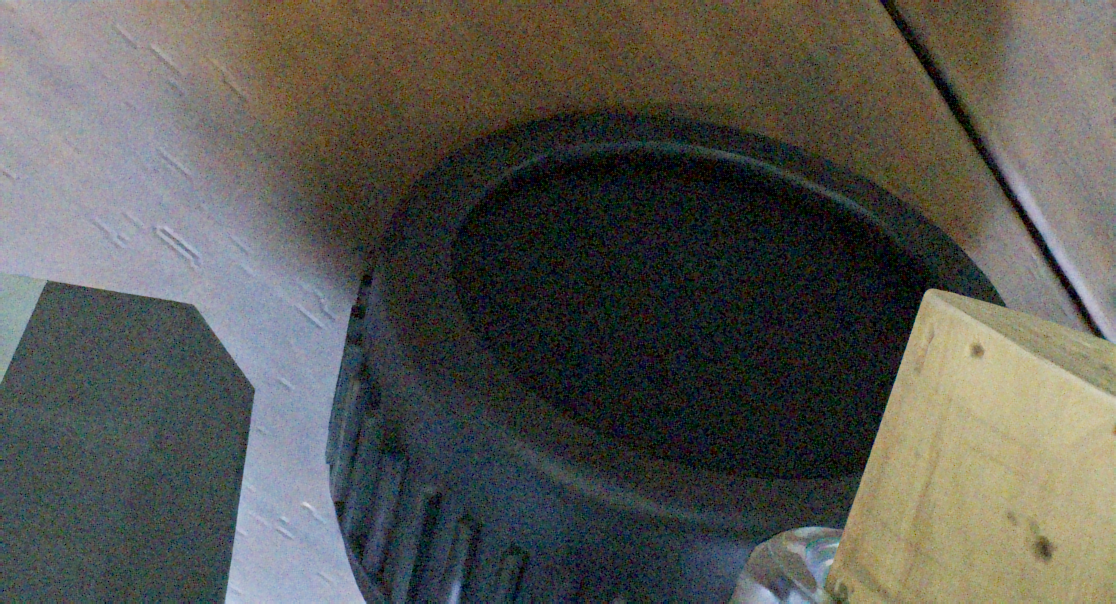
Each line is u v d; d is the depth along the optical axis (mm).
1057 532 57
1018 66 364
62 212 290
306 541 347
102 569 54
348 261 318
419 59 303
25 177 284
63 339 64
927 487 60
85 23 275
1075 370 58
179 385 63
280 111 297
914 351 63
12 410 60
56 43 275
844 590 63
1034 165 381
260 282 312
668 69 326
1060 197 390
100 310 66
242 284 311
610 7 314
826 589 64
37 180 285
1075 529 57
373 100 303
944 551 59
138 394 62
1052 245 398
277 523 342
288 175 304
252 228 306
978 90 362
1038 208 389
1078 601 57
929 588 60
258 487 335
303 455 336
